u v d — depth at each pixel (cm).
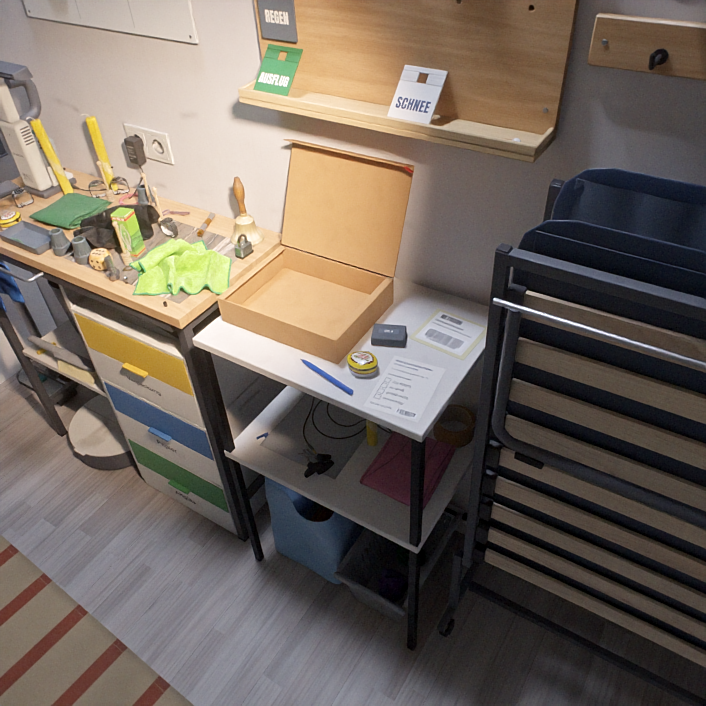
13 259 160.2
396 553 185.2
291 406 166.2
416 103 109.8
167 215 166.6
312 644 170.0
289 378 121.8
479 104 108.7
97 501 207.5
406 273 143.9
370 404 115.7
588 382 97.8
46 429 232.2
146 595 182.5
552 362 99.0
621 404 98.5
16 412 239.3
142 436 188.4
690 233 93.4
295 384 121.3
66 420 235.1
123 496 208.5
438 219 130.4
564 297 91.7
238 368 166.5
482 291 135.4
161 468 195.6
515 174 115.5
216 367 158.2
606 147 104.1
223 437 152.1
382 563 186.3
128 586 184.8
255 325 130.4
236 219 152.4
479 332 129.0
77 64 161.4
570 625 170.8
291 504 171.8
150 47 144.6
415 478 118.9
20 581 187.1
